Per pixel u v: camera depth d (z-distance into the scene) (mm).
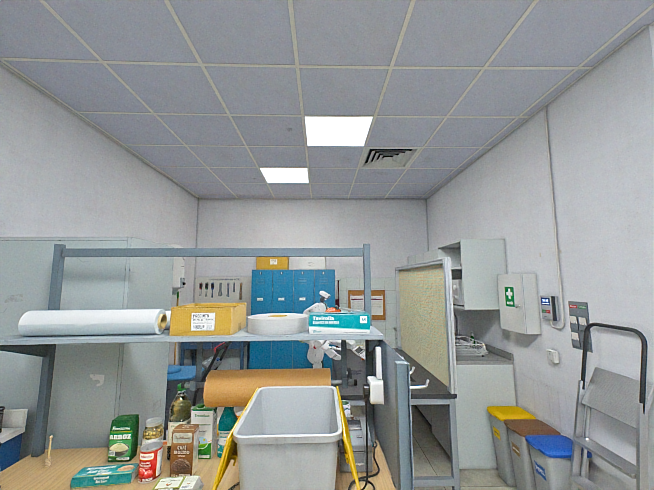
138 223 3486
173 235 4305
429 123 2762
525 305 2572
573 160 2230
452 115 2633
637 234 1790
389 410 1091
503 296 2838
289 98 2376
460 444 2813
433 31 1754
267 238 5121
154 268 1802
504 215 3047
